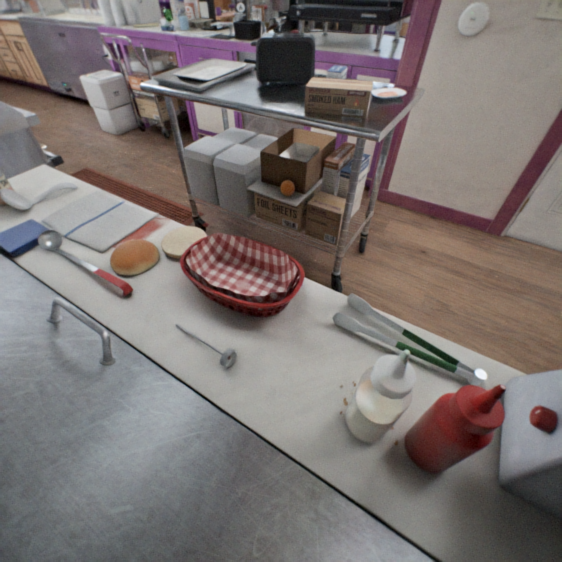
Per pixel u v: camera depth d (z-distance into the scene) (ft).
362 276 6.184
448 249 6.700
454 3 5.140
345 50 6.864
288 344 1.687
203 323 1.792
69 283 2.032
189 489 1.021
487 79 5.501
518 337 5.149
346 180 5.008
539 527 1.131
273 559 0.902
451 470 1.262
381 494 1.210
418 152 6.870
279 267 1.972
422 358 1.565
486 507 1.176
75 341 1.523
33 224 2.412
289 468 1.188
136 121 11.775
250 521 0.979
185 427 1.236
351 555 0.965
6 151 4.228
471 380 1.489
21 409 1.125
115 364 1.452
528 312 5.500
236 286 1.970
